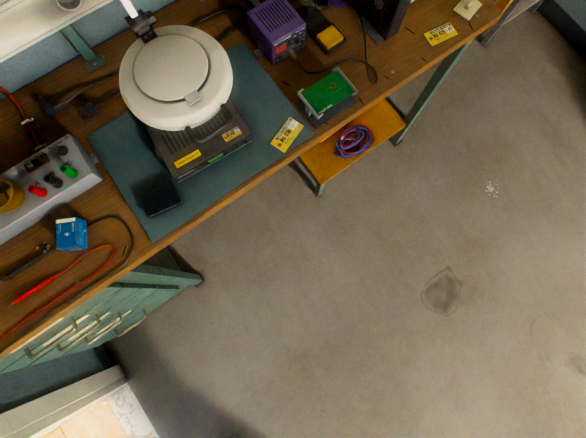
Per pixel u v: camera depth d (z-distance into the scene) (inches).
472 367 64.77
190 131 18.04
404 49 38.45
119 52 37.80
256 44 38.27
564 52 79.92
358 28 38.93
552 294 67.91
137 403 62.59
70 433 61.34
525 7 74.89
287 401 63.06
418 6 39.72
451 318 66.64
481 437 62.20
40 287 32.01
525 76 78.36
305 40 38.48
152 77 17.78
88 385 52.84
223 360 64.41
